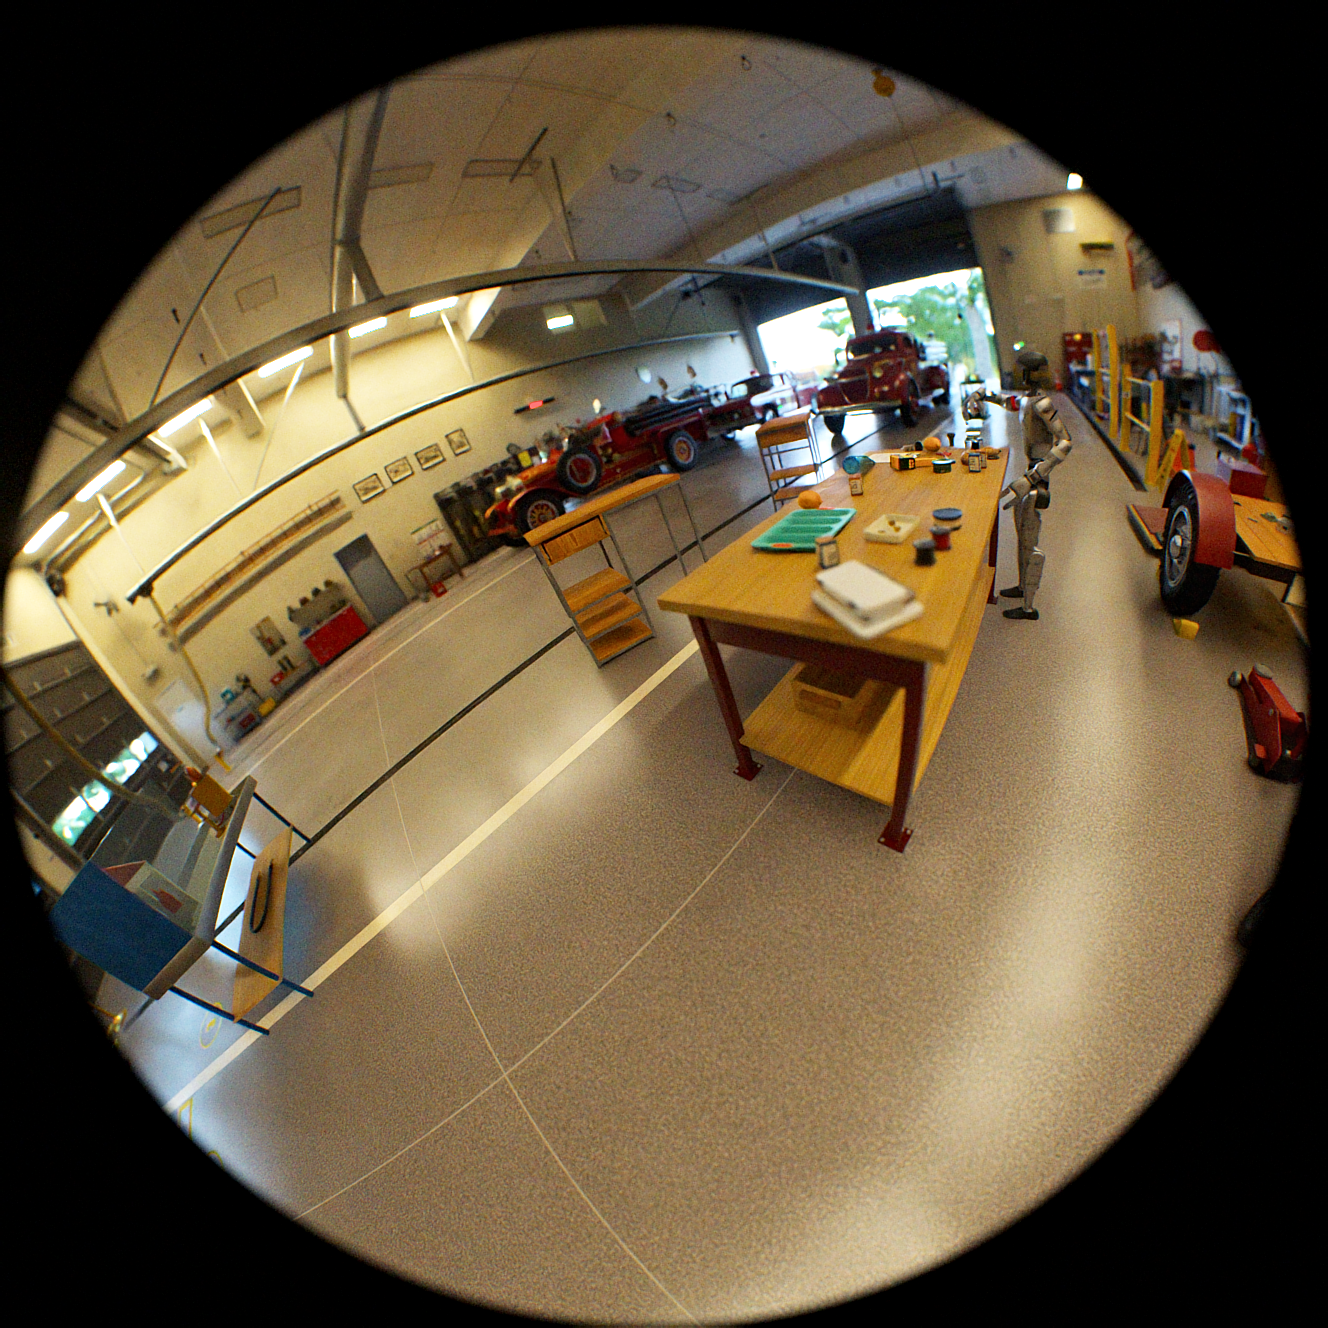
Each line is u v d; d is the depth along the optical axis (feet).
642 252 24.380
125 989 4.294
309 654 24.998
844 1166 1.578
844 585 2.441
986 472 3.822
